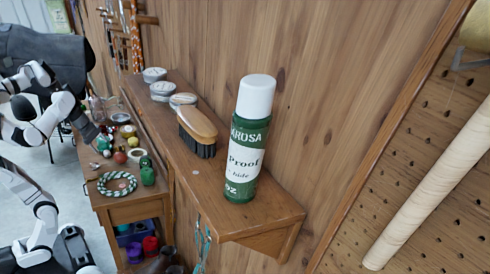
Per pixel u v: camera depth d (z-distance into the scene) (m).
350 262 0.464
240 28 0.625
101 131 1.619
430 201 0.301
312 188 0.531
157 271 1.633
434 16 0.317
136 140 1.770
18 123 3.837
